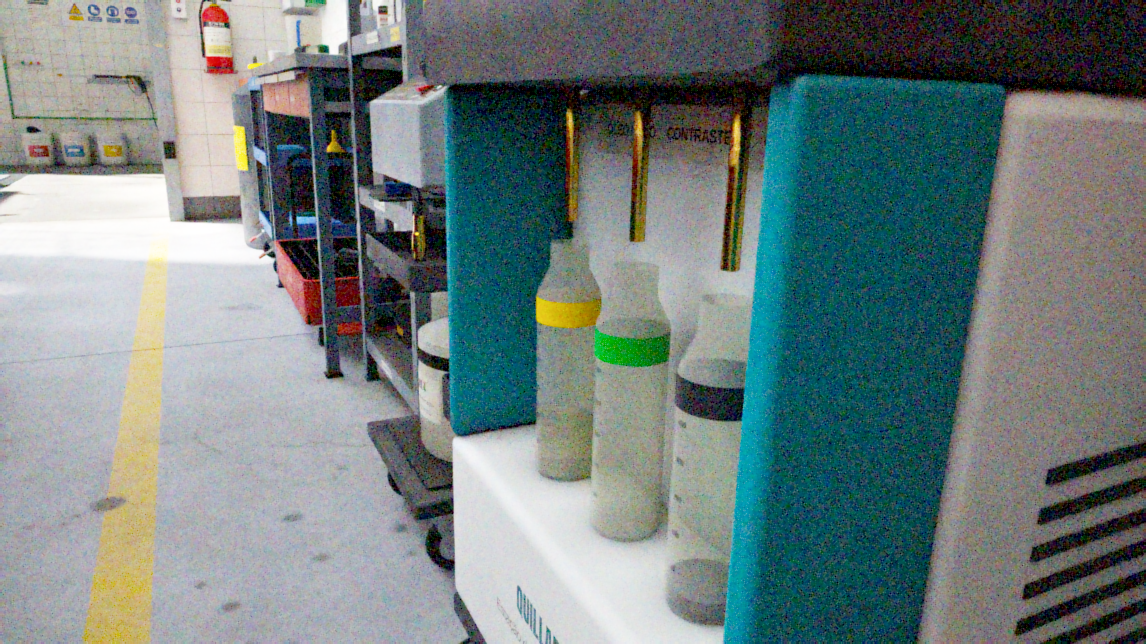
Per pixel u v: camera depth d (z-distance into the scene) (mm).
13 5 8379
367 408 2064
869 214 398
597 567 673
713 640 584
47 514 1506
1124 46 455
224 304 3068
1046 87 460
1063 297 490
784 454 415
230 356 2452
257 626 1201
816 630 464
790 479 421
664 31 416
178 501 1566
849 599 470
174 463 1728
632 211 658
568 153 758
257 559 1376
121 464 1717
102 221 5004
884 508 463
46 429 1887
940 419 466
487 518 843
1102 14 449
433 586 1311
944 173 415
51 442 1817
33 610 1226
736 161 530
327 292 2220
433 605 1262
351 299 2482
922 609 520
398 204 1757
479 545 879
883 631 494
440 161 1152
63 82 8740
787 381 402
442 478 1335
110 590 1280
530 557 736
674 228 732
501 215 880
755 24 352
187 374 2284
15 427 1894
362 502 1580
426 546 1335
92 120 8948
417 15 1534
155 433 1879
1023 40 416
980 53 405
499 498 805
